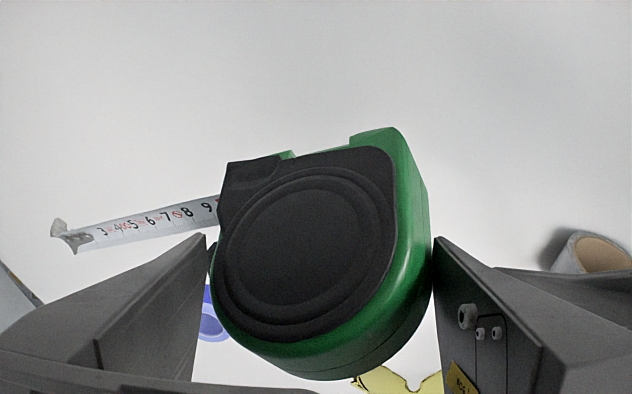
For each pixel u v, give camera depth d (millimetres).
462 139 350
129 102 358
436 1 295
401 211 126
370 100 341
